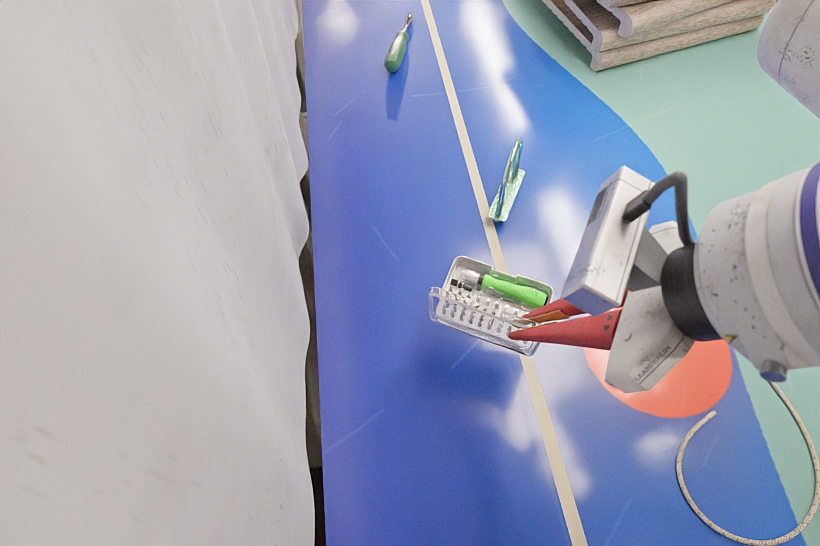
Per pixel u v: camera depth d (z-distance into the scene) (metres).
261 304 0.456
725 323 0.265
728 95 0.853
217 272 0.334
